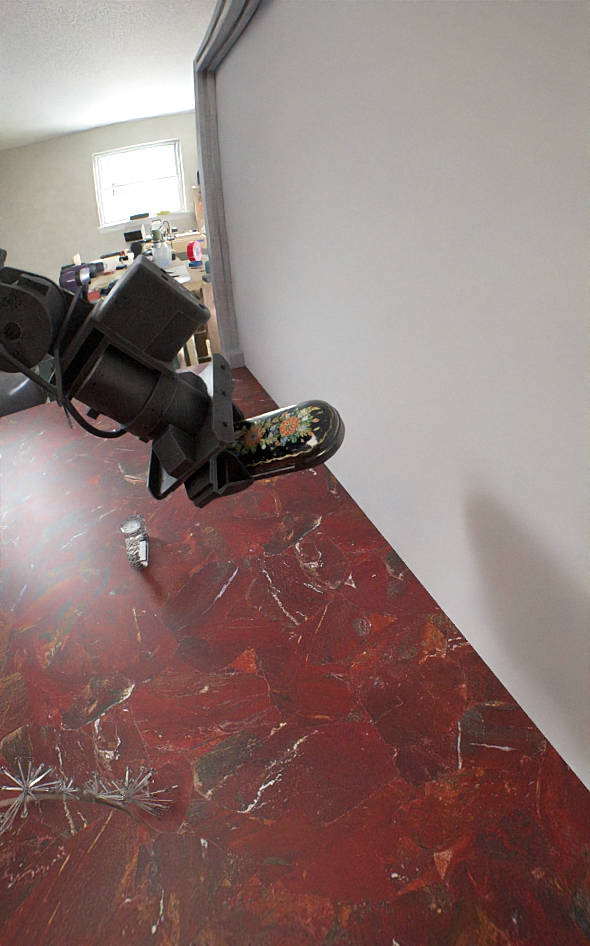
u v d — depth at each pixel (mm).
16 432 793
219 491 313
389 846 229
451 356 314
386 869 212
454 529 373
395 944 179
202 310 278
